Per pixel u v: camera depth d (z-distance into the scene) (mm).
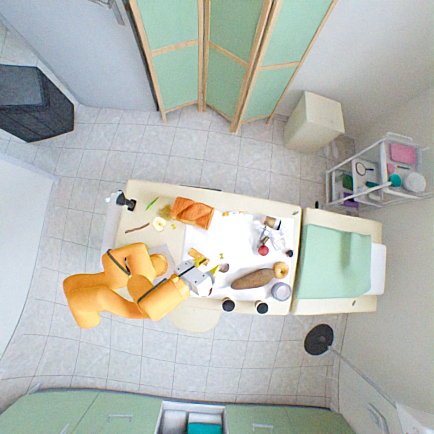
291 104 1708
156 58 1073
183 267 573
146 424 1188
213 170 1838
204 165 1838
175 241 1046
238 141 1902
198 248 1049
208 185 1814
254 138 1922
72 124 1772
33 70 1403
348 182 1751
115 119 1839
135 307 563
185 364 1560
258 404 1530
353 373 1439
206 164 1841
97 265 1626
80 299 497
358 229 1149
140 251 722
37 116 1465
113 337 1537
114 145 1797
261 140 1925
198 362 1573
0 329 1313
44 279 1546
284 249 1086
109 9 870
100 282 657
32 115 1442
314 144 1706
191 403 1457
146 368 1518
